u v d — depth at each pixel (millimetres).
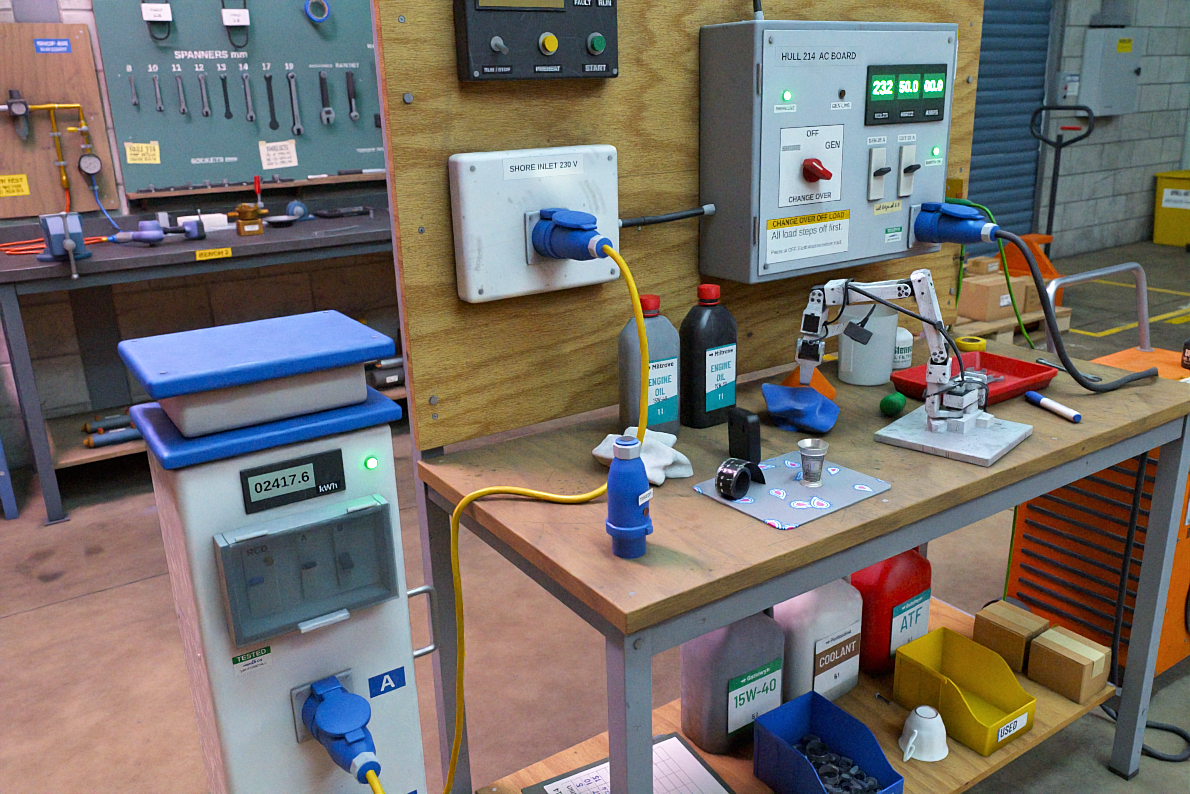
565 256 1420
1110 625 2224
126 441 3580
